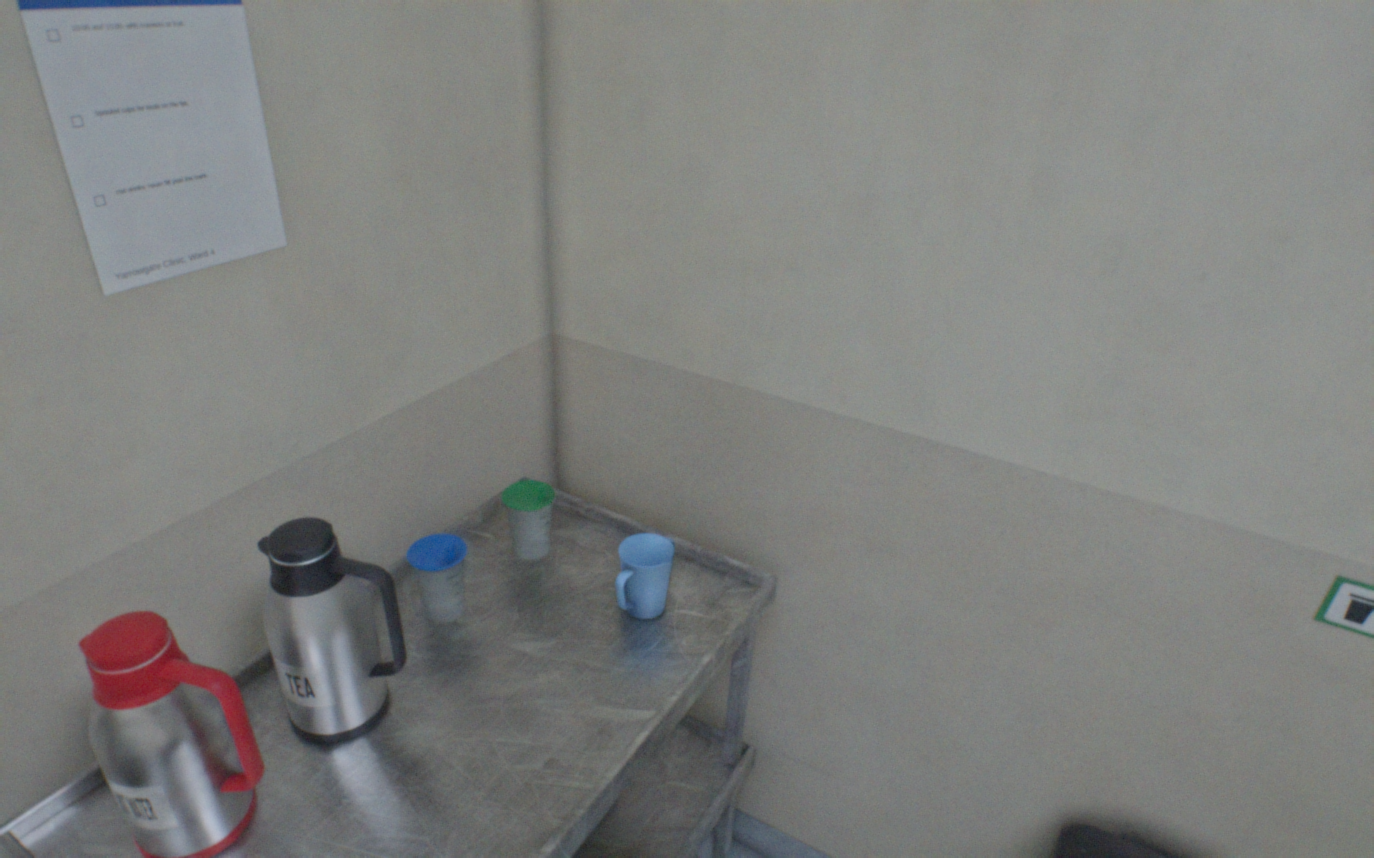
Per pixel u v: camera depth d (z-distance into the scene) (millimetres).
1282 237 867
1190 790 1193
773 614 1467
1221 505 1010
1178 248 921
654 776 1326
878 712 1438
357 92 977
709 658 1032
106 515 857
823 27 1016
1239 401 953
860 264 1120
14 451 763
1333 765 1070
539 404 1488
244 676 984
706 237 1222
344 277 1039
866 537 1299
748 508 1396
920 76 983
